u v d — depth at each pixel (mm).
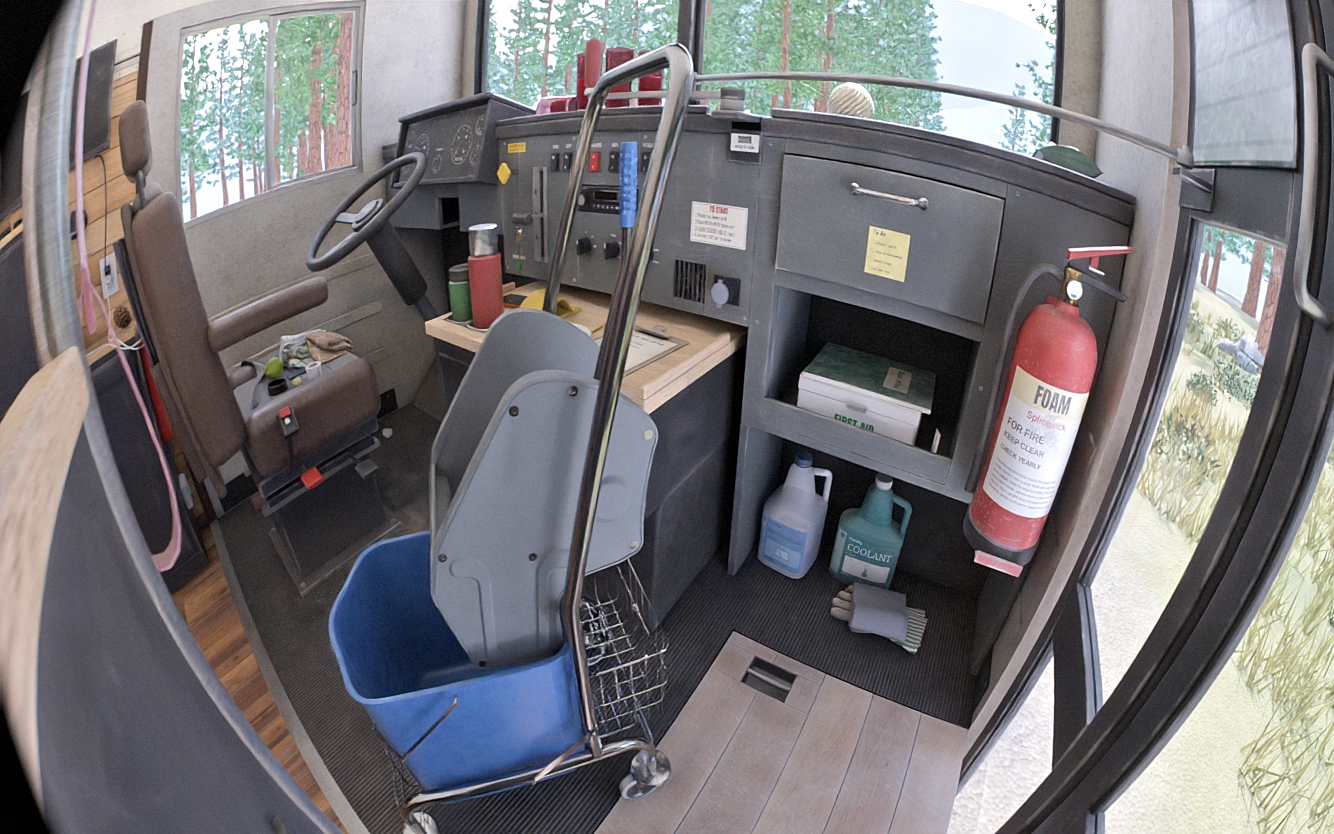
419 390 1998
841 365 1097
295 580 1064
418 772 568
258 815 113
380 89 1403
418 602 776
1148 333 527
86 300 83
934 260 798
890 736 926
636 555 1090
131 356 649
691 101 1343
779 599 1260
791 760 889
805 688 1036
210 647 790
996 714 832
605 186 1101
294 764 665
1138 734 313
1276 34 118
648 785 753
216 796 82
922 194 767
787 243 927
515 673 560
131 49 386
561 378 485
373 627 678
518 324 648
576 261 1219
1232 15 186
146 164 448
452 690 523
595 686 1008
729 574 1327
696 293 1076
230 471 1223
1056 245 682
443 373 1180
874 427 1017
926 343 1121
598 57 839
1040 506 698
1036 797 487
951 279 794
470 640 553
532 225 1254
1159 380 489
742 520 1267
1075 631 588
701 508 1218
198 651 148
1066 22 744
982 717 894
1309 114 93
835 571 1316
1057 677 596
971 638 1141
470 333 1066
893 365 1126
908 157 762
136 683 62
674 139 389
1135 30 487
